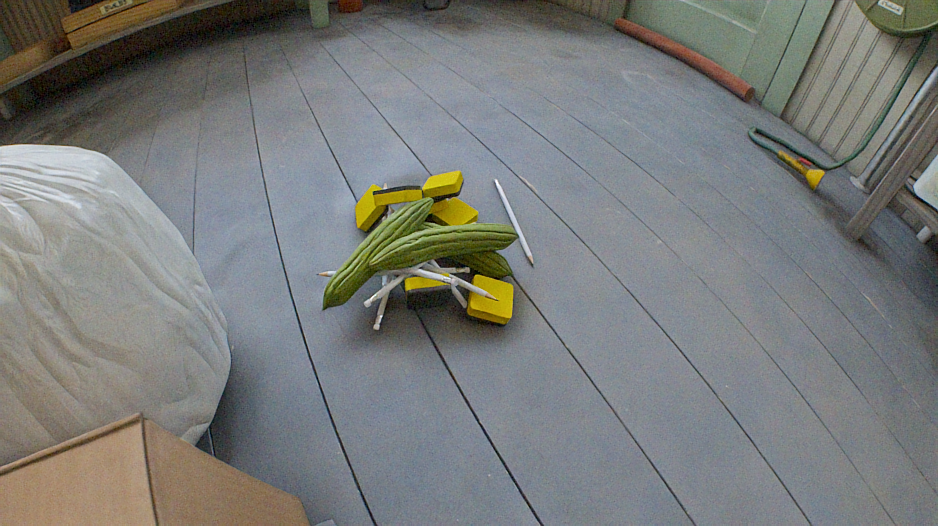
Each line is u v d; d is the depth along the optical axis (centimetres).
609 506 30.5
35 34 91.2
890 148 68.2
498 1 173.5
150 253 22.0
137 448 11.0
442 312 44.5
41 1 84.6
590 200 60.1
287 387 37.0
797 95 97.5
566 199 59.7
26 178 14.1
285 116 75.4
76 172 17.0
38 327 13.9
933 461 27.7
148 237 22.2
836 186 78.3
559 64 105.3
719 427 35.4
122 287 19.2
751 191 68.1
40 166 15.2
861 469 29.4
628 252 52.7
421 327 43.0
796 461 31.6
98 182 18.1
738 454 33.1
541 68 101.0
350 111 76.7
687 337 43.4
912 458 28.7
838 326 44.9
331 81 88.4
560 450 34.3
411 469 32.7
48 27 93.4
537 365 40.5
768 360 41.0
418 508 30.3
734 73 118.0
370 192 51.6
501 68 98.2
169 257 24.6
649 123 83.0
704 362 41.0
